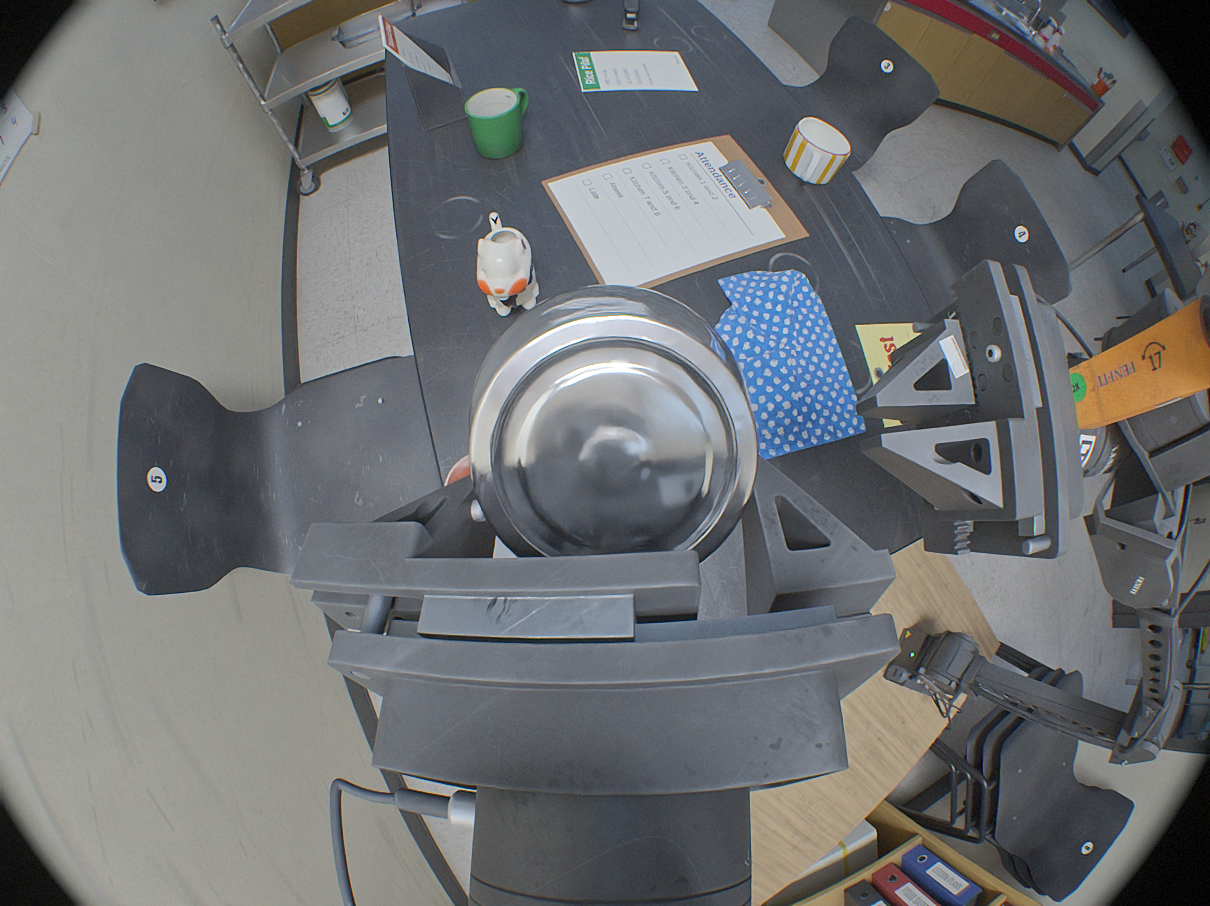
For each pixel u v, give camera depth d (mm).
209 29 612
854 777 617
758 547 117
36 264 271
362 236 1420
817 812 604
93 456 438
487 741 66
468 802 84
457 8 731
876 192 1533
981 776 628
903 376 135
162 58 454
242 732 599
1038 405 106
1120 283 1643
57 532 325
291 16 992
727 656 68
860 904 554
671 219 596
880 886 590
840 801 607
